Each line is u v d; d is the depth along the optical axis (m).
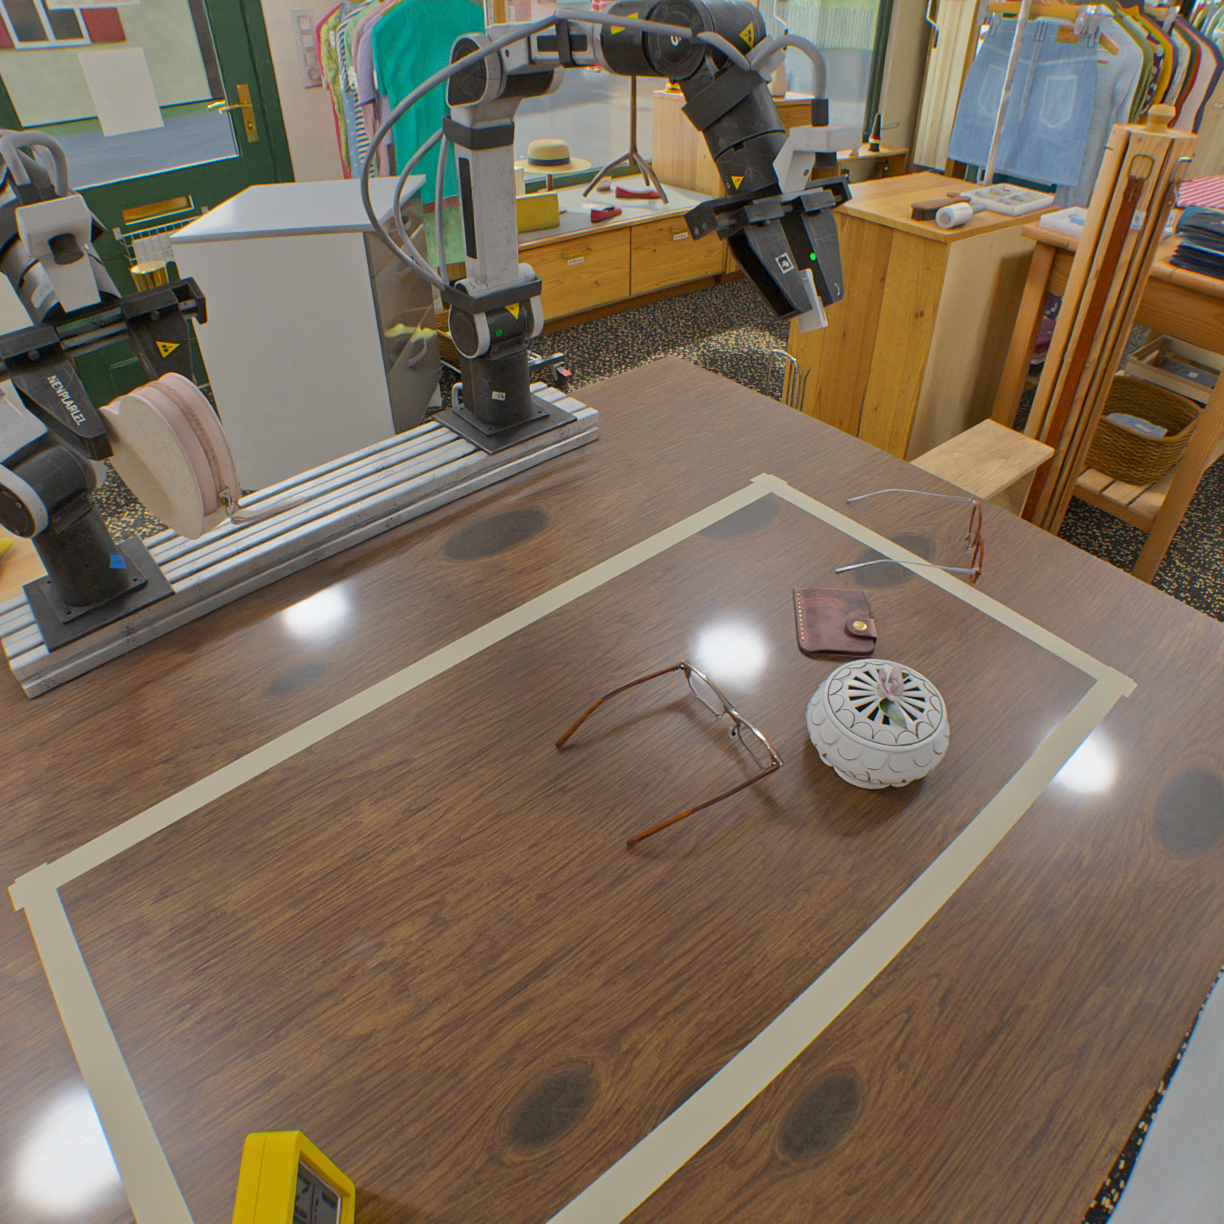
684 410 1.126
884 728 0.618
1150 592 0.833
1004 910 0.561
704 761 0.671
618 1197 0.429
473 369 0.958
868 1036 0.497
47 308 0.456
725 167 0.572
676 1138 0.453
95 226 0.539
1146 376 2.407
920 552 0.883
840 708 0.637
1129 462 2.172
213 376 2.384
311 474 0.932
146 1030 0.494
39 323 0.459
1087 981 0.517
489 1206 0.425
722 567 0.862
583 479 0.991
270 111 2.869
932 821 0.622
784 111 3.695
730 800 0.641
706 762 0.670
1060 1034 0.490
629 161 3.659
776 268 0.576
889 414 2.253
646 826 0.624
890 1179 0.432
